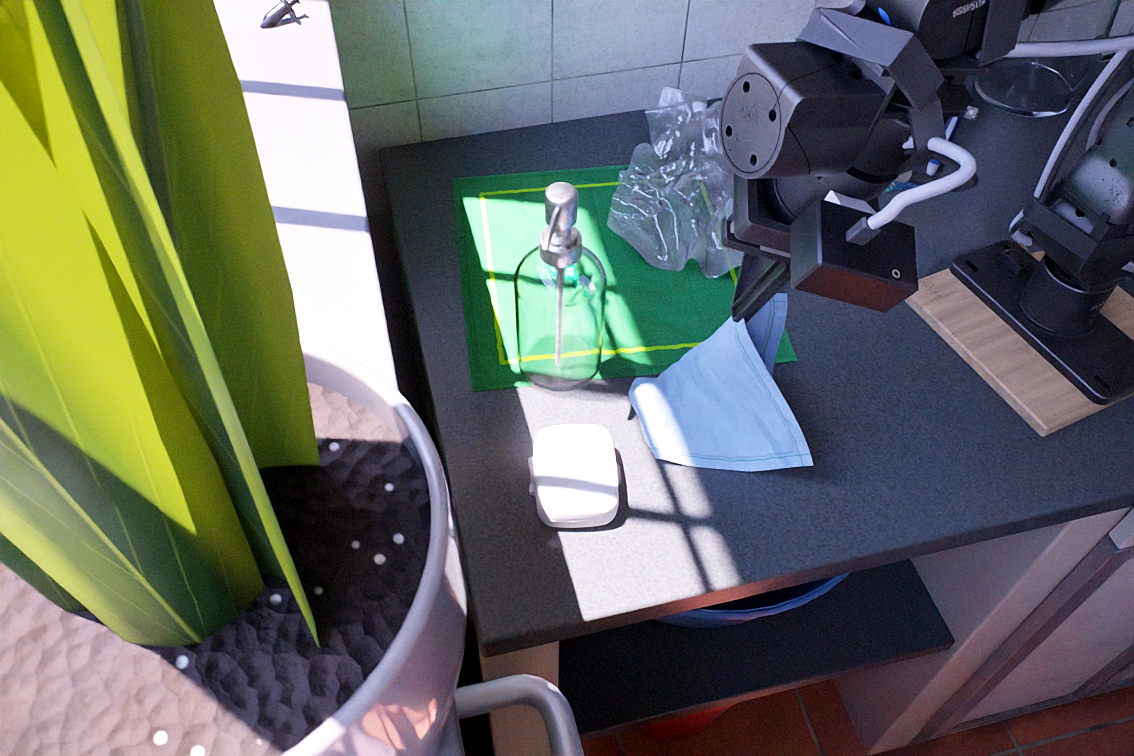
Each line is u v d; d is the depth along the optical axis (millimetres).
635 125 1035
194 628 227
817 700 1467
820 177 566
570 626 660
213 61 179
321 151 562
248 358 238
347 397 291
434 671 244
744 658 1081
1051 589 995
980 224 927
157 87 183
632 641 1094
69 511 168
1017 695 1274
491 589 673
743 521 709
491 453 750
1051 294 776
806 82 478
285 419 256
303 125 579
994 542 982
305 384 245
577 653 1085
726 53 1032
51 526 173
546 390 792
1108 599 1023
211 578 217
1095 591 988
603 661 1079
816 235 521
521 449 753
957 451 750
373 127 996
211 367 153
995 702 1275
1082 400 767
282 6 649
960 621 1077
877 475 735
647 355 816
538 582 677
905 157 535
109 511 173
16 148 121
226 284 220
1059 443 755
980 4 473
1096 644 1163
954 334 815
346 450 275
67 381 146
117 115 118
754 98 498
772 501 720
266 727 223
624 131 1028
